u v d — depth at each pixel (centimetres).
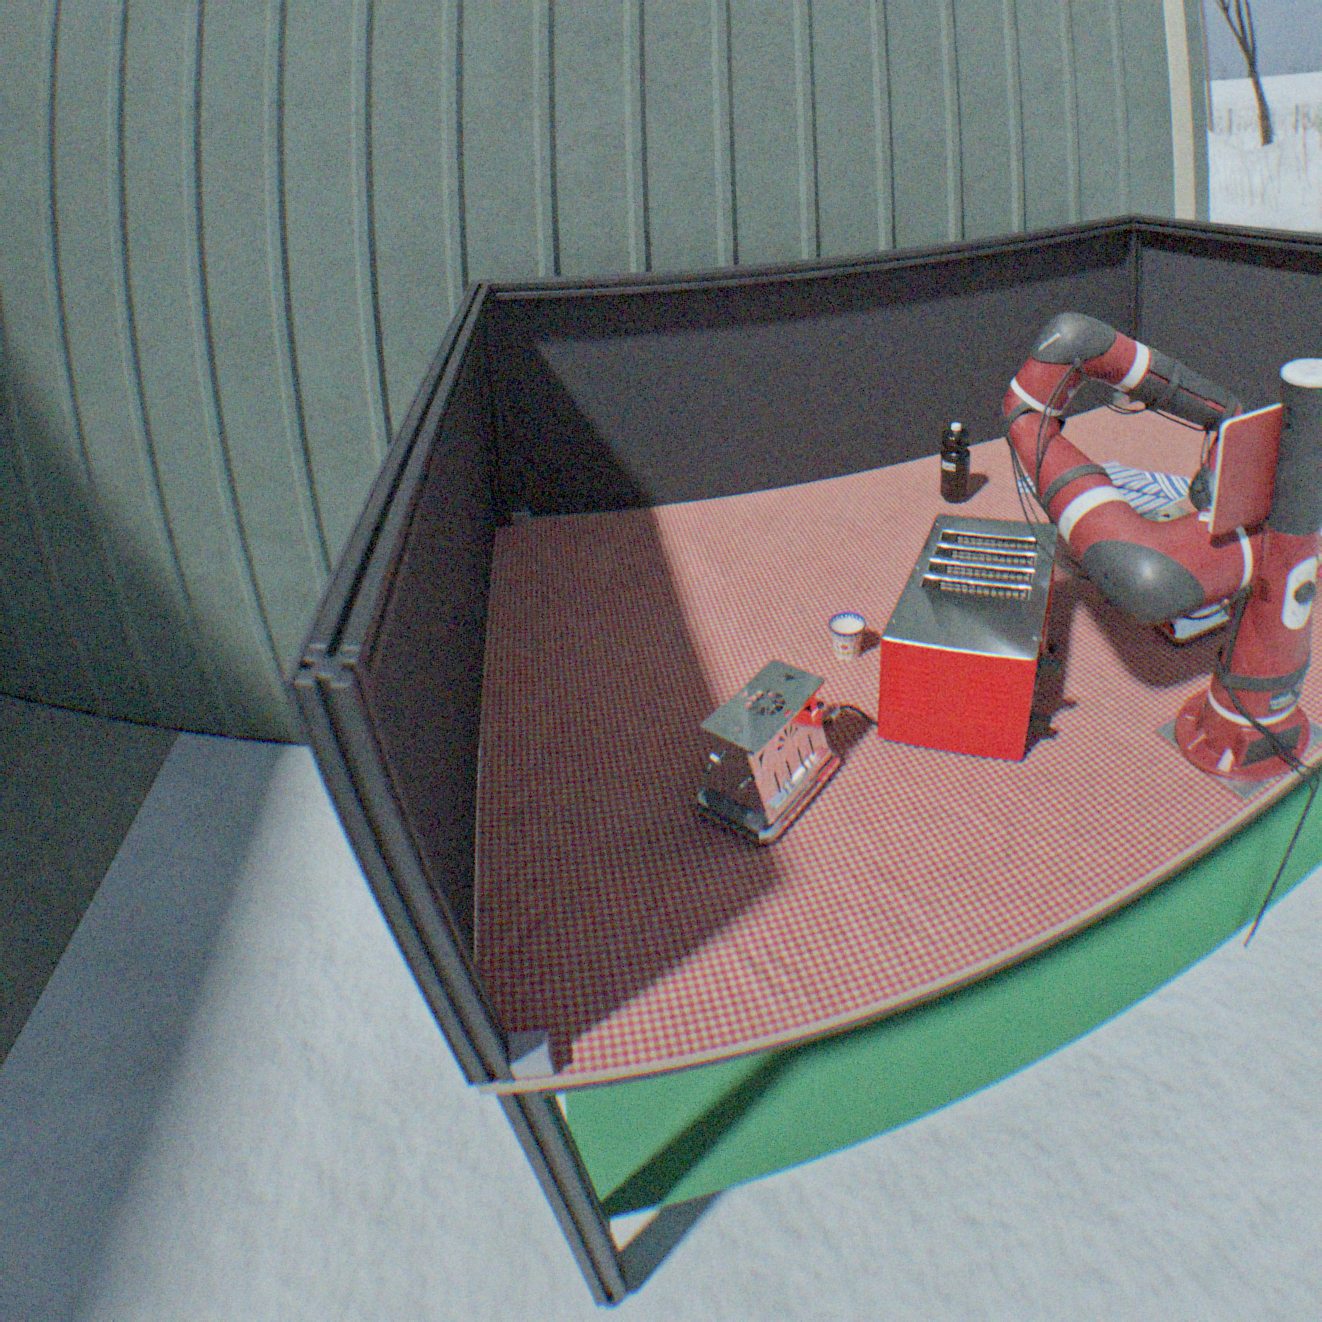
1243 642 63.6
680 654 100.6
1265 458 68.3
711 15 187.6
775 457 165.3
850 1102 38.7
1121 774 61.8
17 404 119.0
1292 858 64.8
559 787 67.3
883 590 118.2
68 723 96.9
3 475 113.1
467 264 162.8
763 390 166.7
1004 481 157.7
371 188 158.1
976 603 84.8
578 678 92.6
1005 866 50.6
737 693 72.9
